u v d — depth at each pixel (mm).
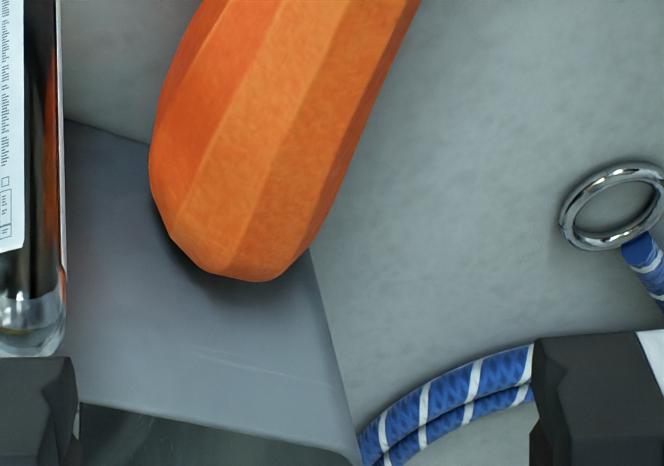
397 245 309
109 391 221
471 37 256
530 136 283
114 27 242
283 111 208
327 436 244
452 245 312
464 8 249
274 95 207
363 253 310
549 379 110
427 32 253
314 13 199
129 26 242
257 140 212
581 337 112
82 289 231
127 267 240
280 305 257
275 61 205
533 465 118
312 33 200
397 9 198
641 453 100
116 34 243
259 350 247
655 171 293
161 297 241
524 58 263
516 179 294
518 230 310
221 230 224
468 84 267
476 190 296
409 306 331
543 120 279
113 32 243
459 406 363
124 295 236
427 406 357
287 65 204
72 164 248
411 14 207
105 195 248
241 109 211
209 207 222
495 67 264
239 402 236
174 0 238
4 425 109
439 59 260
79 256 235
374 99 219
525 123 279
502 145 284
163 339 235
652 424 100
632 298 342
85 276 233
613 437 99
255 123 211
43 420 109
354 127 216
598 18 256
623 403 103
